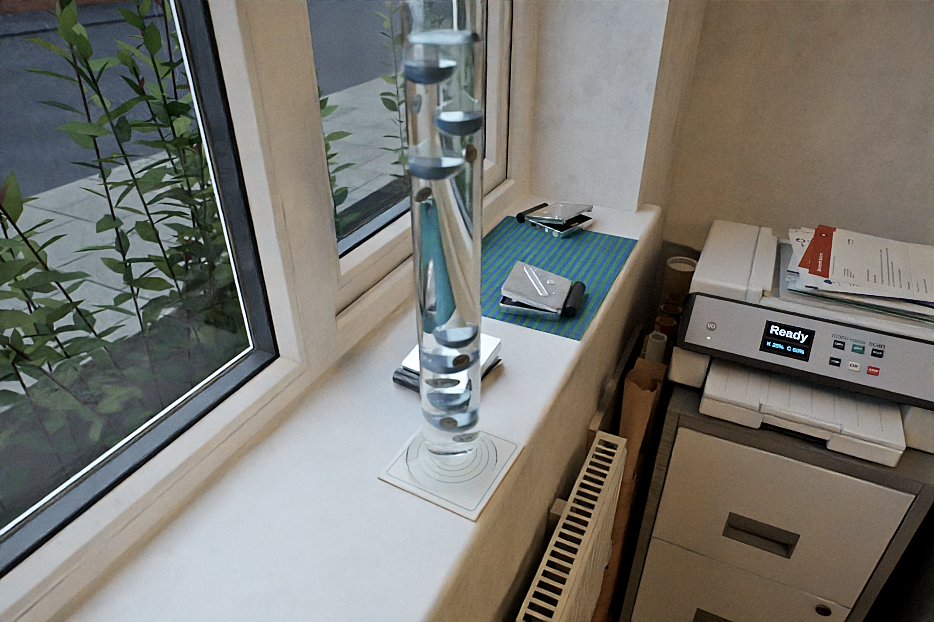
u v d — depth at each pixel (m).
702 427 1.038
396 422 0.597
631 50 0.919
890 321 0.959
